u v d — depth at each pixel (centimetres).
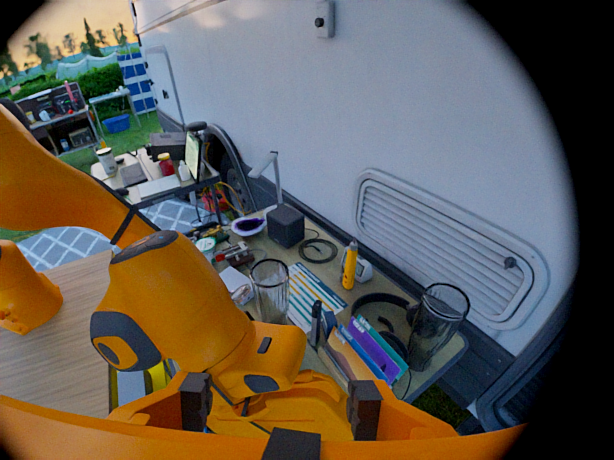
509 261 47.6
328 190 95.4
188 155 146.5
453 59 45.1
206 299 25.3
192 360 25.7
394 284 75.6
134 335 26.1
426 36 47.3
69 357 63.9
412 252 71.7
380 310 69.8
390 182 69.3
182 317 24.3
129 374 109.8
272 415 29.7
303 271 83.2
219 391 25.6
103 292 80.1
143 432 6.8
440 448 6.0
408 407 9.0
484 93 43.0
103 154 154.7
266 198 138.5
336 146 83.4
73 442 6.1
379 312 69.4
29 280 68.5
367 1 54.1
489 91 42.1
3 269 61.9
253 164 140.8
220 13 109.0
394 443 6.5
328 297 74.8
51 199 30.2
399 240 74.9
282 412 28.2
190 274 24.9
